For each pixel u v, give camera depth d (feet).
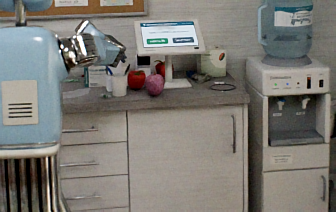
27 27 7.332
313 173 10.520
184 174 9.836
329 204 11.734
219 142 9.838
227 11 11.113
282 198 10.509
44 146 7.322
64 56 7.428
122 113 9.564
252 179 11.020
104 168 9.649
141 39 9.999
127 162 9.685
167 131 9.700
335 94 11.608
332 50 11.479
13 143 7.272
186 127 9.731
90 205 9.703
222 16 11.114
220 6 11.084
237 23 11.169
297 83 10.252
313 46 11.419
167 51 9.851
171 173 9.805
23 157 7.222
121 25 10.897
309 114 10.775
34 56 7.215
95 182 9.661
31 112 7.238
